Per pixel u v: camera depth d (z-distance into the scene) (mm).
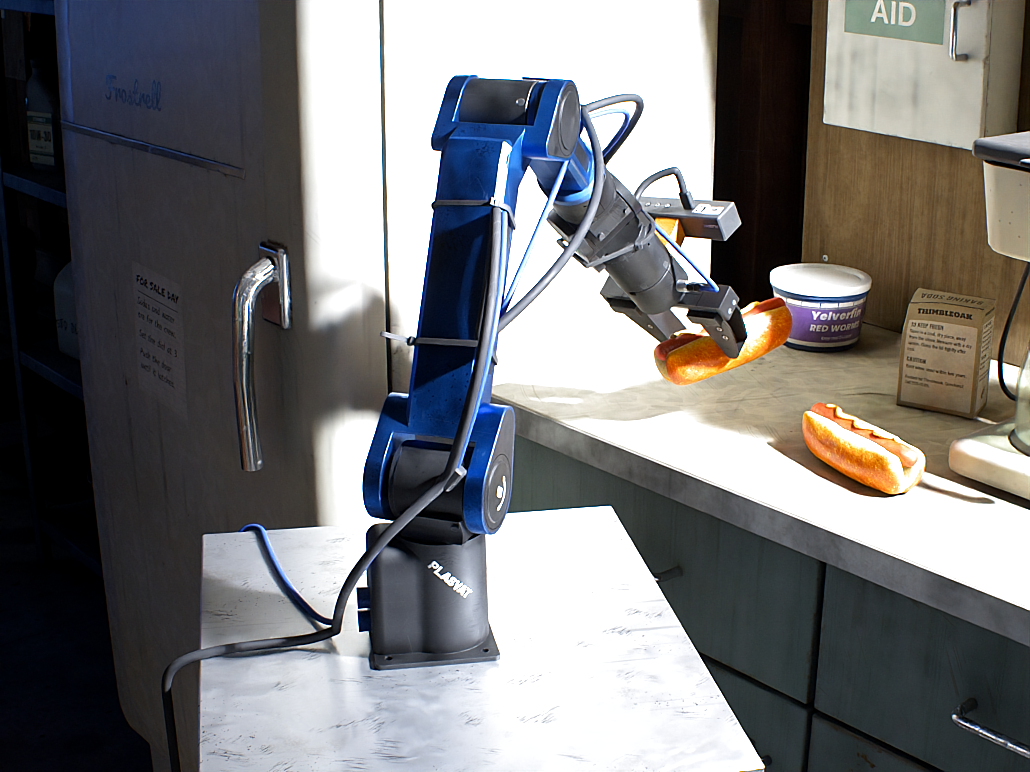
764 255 2081
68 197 1982
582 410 1618
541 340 1775
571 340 1807
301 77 1503
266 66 1531
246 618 1164
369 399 1630
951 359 1592
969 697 1286
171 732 1112
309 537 1306
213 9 1587
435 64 1574
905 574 1284
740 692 1503
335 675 1085
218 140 1634
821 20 1876
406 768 973
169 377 1846
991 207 1352
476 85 1149
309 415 1624
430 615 1100
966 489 1421
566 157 1156
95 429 2065
